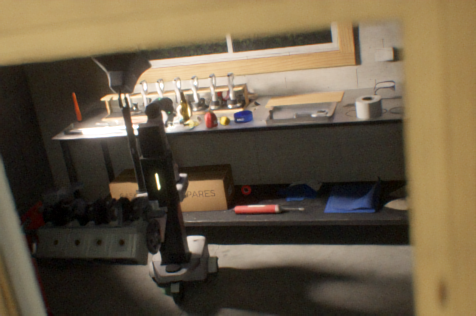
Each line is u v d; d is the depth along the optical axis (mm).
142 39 1111
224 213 4882
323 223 4538
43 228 3434
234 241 4928
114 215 3351
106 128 4870
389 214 4434
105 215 3476
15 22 1152
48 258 3426
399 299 3914
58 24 1128
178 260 4241
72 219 3445
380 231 4696
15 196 5354
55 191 3480
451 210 1045
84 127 5040
